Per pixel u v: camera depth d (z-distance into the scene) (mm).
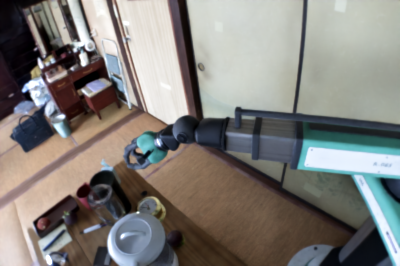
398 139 402
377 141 408
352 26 780
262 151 506
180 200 1744
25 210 1767
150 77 2207
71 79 2560
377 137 416
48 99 3256
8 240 1521
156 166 2049
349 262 971
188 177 1912
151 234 570
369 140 414
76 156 2271
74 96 2670
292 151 480
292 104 1260
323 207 1445
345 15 776
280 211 1559
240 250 1383
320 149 442
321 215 1474
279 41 1105
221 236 1478
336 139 431
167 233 825
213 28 1369
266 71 1270
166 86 2077
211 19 1338
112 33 2291
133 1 1721
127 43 2169
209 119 551
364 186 546
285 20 1015
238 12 1177
